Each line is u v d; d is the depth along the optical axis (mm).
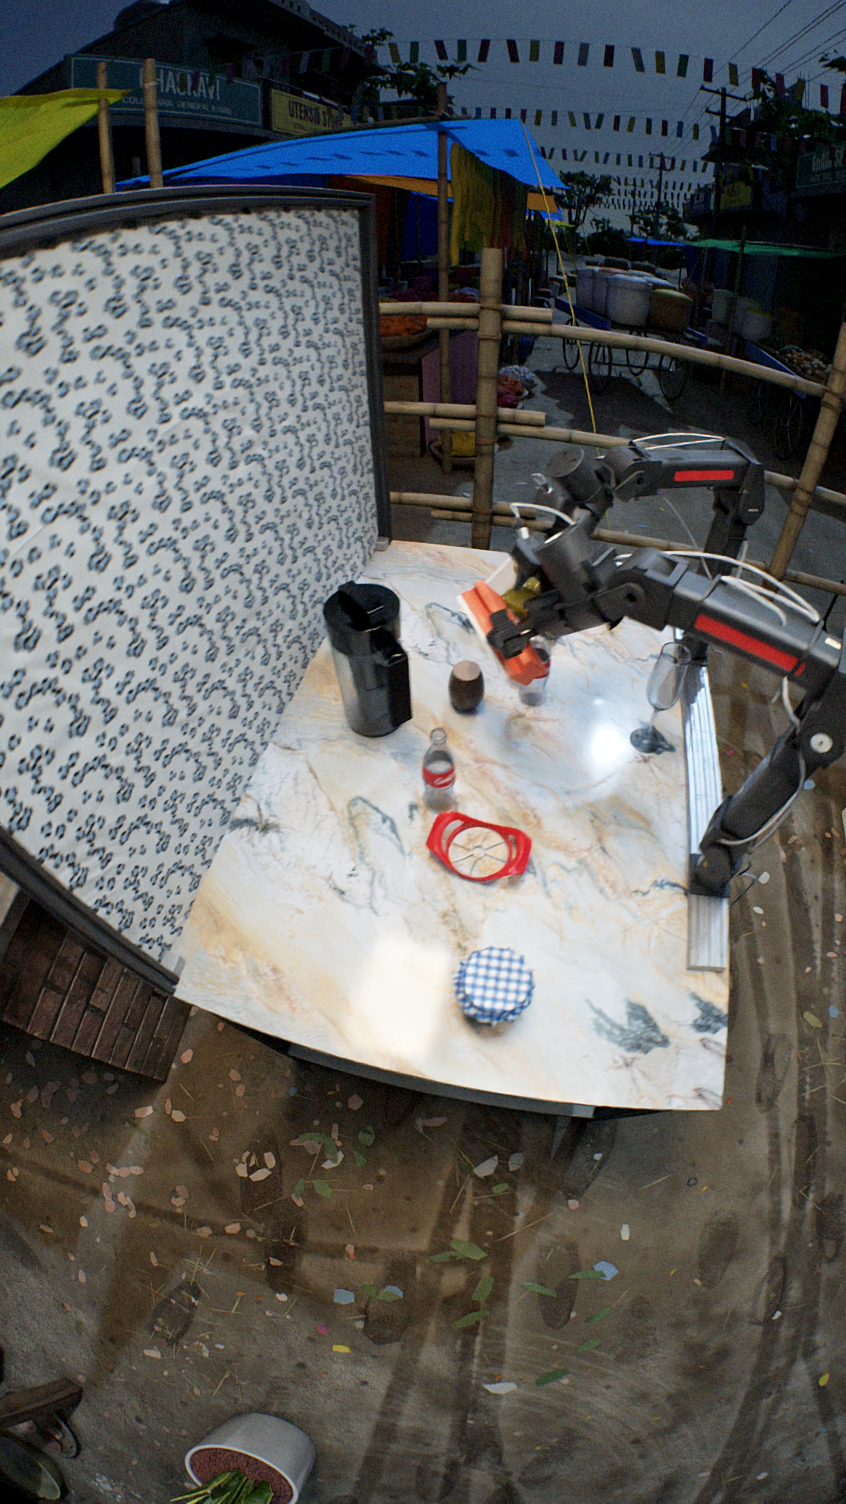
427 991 710
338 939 758
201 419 601
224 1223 945
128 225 345
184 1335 665
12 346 292
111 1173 979
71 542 447
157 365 487
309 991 704
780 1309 676
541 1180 1074
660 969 720
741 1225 906
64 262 299
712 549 922
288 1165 1086
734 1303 733
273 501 843
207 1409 480
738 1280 784
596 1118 1008
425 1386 640
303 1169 1082
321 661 1136
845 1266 712
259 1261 881
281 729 1016
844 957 1410
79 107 684
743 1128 1107
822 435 1531
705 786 909
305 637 1082
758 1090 1175
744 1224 906
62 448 398
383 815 899
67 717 487
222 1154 1084
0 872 719
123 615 553
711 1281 801
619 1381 612
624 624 1219
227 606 777
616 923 772
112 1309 664
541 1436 492
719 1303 744
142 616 588
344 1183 1065
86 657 504
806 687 485
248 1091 1216
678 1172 1050
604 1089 610
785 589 522
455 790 931
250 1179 1045
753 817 631
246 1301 787
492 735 1008
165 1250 852
